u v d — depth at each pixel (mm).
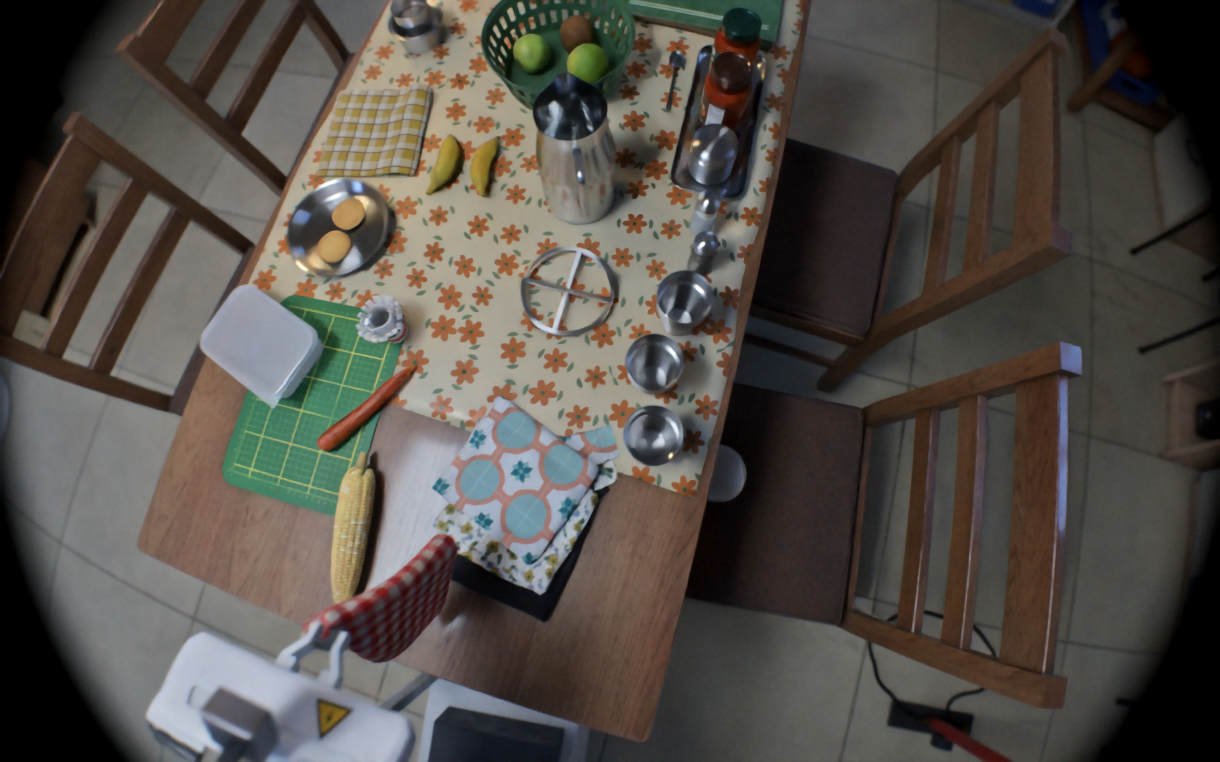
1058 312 1581
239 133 1091
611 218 849
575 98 721
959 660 665
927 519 832
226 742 309
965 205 1682
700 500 735
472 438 753
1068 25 1907
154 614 1394
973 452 756
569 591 708
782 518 1020
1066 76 1831
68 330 864
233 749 301
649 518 730
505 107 909
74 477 1500
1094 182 1705
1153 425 1479
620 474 746
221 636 1380
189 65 1923
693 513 731
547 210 855
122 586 1414
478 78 928
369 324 755
